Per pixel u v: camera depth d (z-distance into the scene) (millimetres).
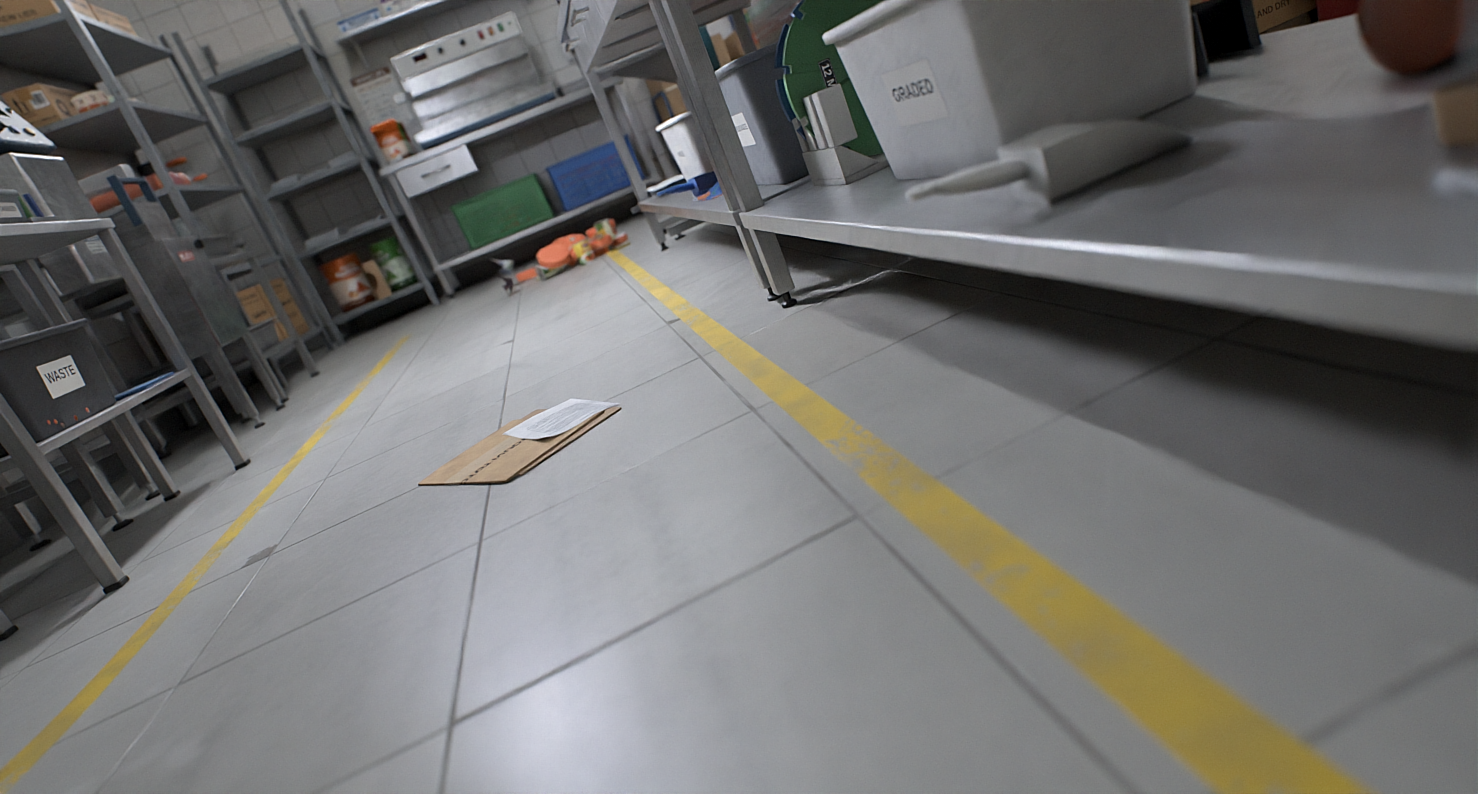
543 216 5085
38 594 1862
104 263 2559
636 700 661
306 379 3902
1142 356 867
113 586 1628
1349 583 496
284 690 925
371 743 755
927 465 827
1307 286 432
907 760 503
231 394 3264
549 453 1345
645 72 3436
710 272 2377
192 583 1462
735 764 555
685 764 574
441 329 3685
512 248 5477
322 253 5228
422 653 880
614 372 1702
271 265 5175
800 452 974
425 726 747
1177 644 505
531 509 1149
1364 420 630
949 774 482
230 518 1822
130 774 882
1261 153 639
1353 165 537
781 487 907
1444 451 567
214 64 4907
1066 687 508
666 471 1082
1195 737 442
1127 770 441
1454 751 390
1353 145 573
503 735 688
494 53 4902
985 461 791
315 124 5039
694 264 2632
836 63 1426
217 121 4970
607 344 1994
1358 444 608
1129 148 737
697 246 2998
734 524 870
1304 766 405
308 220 5177
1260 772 410
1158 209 611
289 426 2739
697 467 1053
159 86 4871
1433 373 651
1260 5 1519
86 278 2453
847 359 1214
